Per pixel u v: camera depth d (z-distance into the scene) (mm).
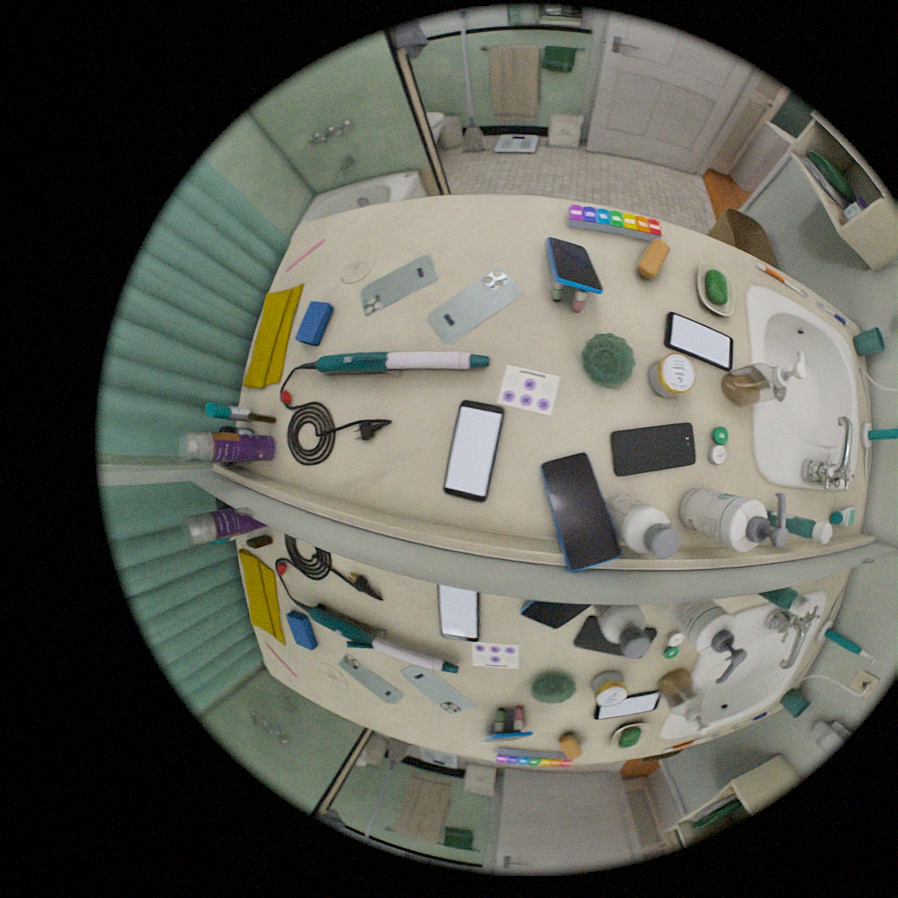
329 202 970
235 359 412
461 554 346
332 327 429
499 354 425
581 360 425
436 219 437
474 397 423
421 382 424
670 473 418
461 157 1356
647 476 418
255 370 416
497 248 433
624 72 590
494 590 264
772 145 734
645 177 1346
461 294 428
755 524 254
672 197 1339
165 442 237
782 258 750
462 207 437
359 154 754
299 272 435
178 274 166
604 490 418
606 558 333
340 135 553
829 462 346
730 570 339
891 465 331
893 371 316
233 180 356
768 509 415
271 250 413
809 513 413
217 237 227
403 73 342
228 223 236
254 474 395
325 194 950
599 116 1010
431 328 427
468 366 392
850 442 320
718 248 434
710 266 419
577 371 424
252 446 354
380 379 425
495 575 300
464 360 387
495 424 412
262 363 417
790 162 443
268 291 456
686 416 421
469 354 389
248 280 379
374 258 434
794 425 553
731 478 417
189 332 252
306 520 319
